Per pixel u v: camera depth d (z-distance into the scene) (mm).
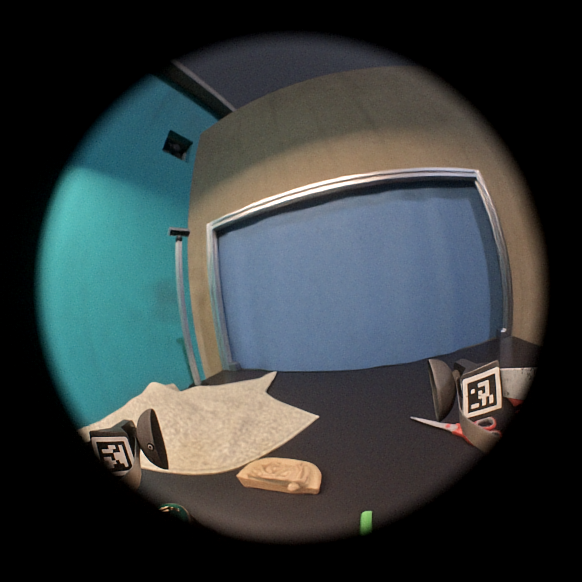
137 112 544
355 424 310
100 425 181
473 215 431
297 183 854
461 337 467
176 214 1088
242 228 792
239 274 792
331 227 652
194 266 1145
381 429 267
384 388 430
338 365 640
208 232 805
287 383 595
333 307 651
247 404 425
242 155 1002
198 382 574
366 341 603
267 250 739
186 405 361
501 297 384
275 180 903
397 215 559
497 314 392
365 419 319
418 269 537
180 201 1118
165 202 990
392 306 577
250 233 778
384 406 346
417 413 270
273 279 728
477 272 441
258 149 953
